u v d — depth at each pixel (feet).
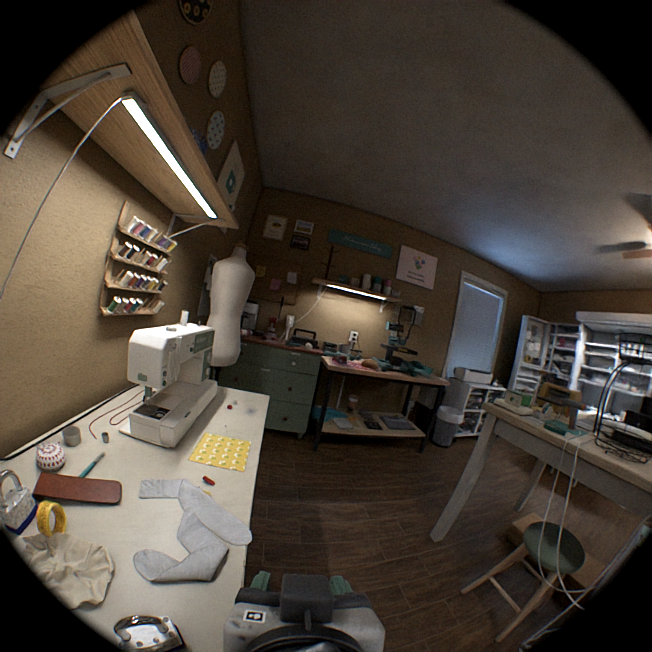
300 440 6.362
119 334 1.961
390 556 2.661
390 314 8.047
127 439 1.340
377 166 4.902
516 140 2.548
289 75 2.461
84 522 0.536
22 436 0.668
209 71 1.576
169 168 1.412
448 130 3.060
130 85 0.504
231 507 1.118
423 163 4.305
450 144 3.413
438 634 1.141
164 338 1.439
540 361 7.825
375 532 3.231
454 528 3.271
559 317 8.320
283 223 7.084
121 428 1.377
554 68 0.879
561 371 7.375
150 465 1.199
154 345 1.386
